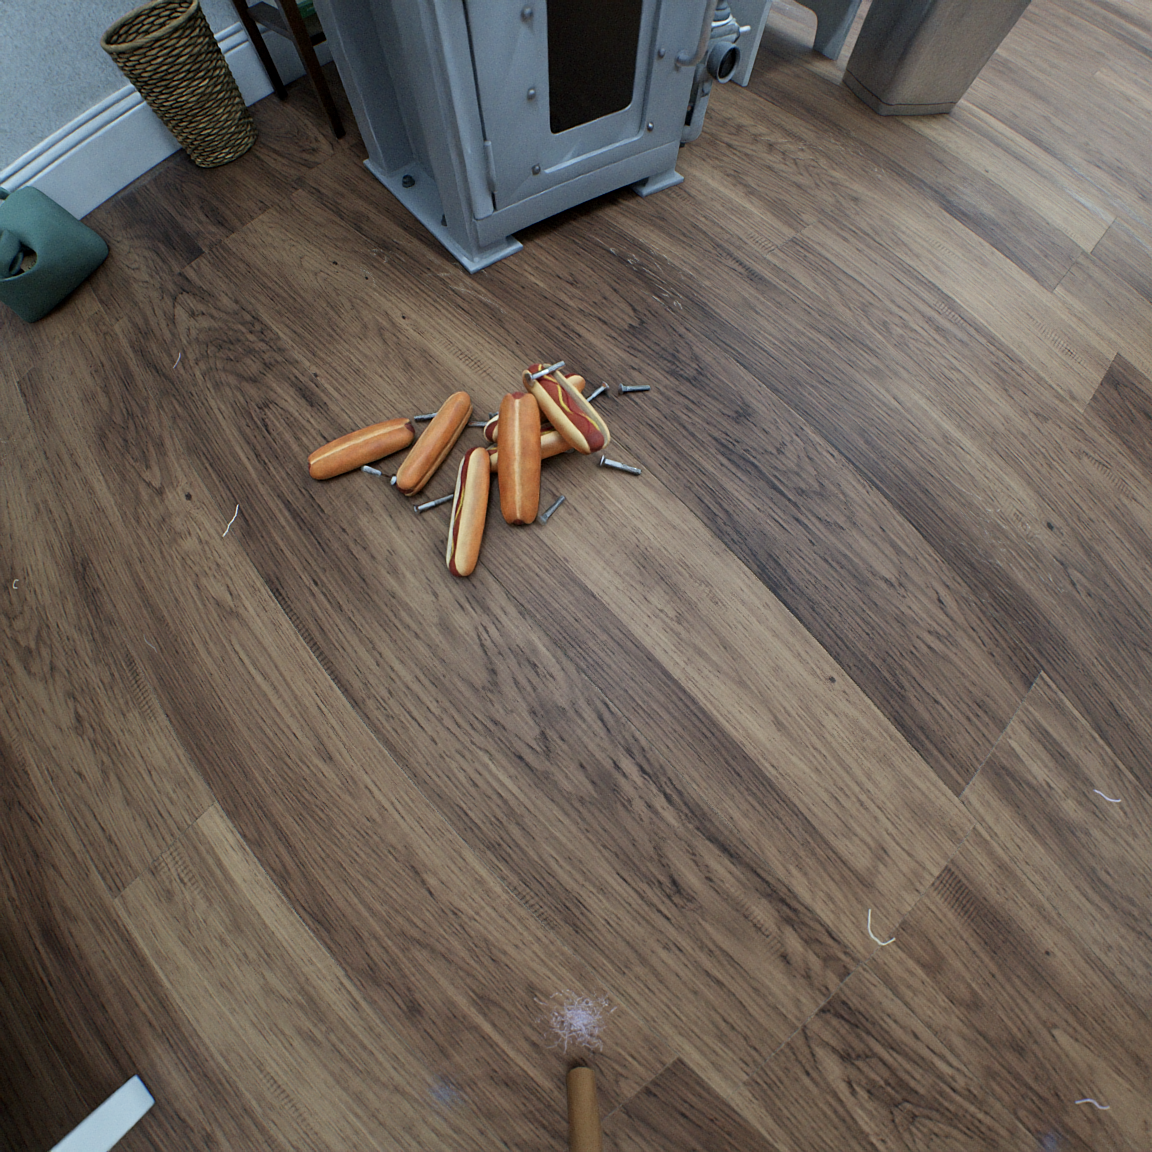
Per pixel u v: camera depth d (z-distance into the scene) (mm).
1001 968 387
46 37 501
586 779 457
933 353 566
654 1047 389
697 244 615
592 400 552
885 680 467
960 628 477
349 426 555
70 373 609
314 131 727
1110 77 785
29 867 436
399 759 465
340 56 492
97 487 554
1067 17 864
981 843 420
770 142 681
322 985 409
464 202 508
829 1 687
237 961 414
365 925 425
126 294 644
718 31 452
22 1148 355
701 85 522
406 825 449
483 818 450
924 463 526
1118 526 499
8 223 531
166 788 459
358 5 434
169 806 455
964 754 444
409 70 385
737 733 462
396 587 506
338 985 409
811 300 588
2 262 518
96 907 426
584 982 408
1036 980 380
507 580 505
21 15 465
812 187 650
